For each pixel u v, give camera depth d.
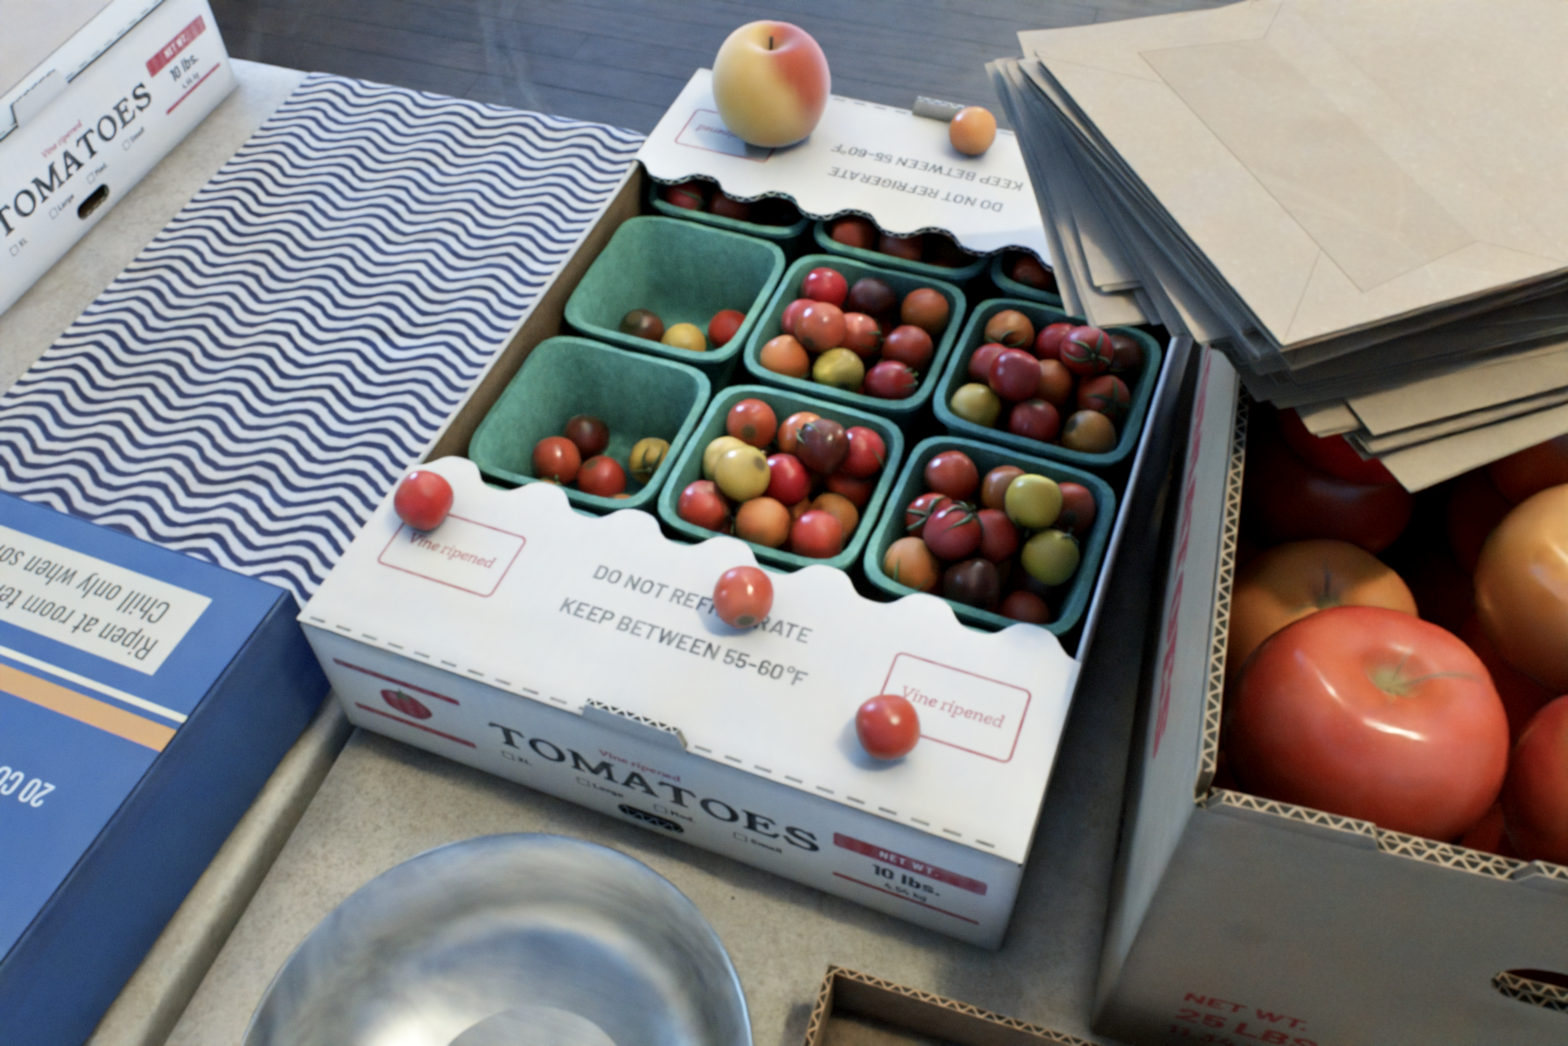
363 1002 0.572
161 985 0.610
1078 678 0.594
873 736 0.547
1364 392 0.501
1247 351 0.466
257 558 0.755
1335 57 0.543
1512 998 0.461
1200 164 0.502
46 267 0.913
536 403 0.753
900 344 0.742
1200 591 0.504
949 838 0.542
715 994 0.548
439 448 0.692
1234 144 0.509
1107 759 0.666
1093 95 0.530
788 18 2.436
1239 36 0.554
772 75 0.777
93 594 0.638
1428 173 0.495
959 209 0.788
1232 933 0.477
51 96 0.881
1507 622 0.509
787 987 0.600
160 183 0.971
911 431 0.784
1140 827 0.542
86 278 0.908
